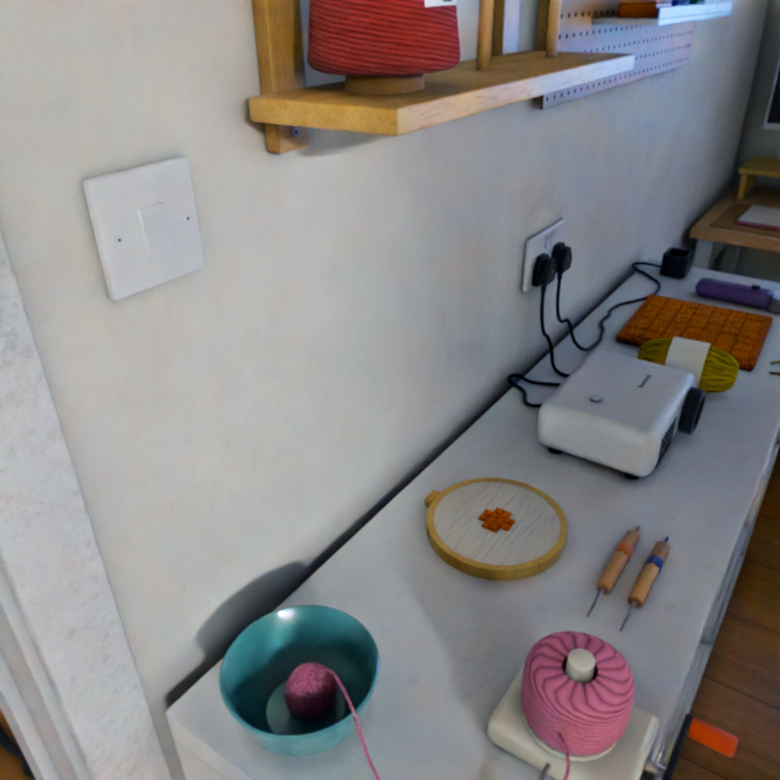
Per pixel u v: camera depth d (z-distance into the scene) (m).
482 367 1.079
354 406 0.806
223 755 0.603
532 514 0.850
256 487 0.696
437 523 0.839
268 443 0.693
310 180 0.638
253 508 0.702
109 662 0.575
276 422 0.694
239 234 0.584
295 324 0.677
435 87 0.556
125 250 0.487
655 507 0.881
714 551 0.810
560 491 0.913
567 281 1.296
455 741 0.611
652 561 0.775
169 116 0.496
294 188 0.623
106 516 0.549
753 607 1.718
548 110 1.022
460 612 0.739
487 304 1.031
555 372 1.194
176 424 0.584
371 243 0.745
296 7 0.544
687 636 0.705
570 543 0.827
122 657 0.586
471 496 0.883
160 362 0.551
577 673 0.554
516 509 0.859
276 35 0.535
